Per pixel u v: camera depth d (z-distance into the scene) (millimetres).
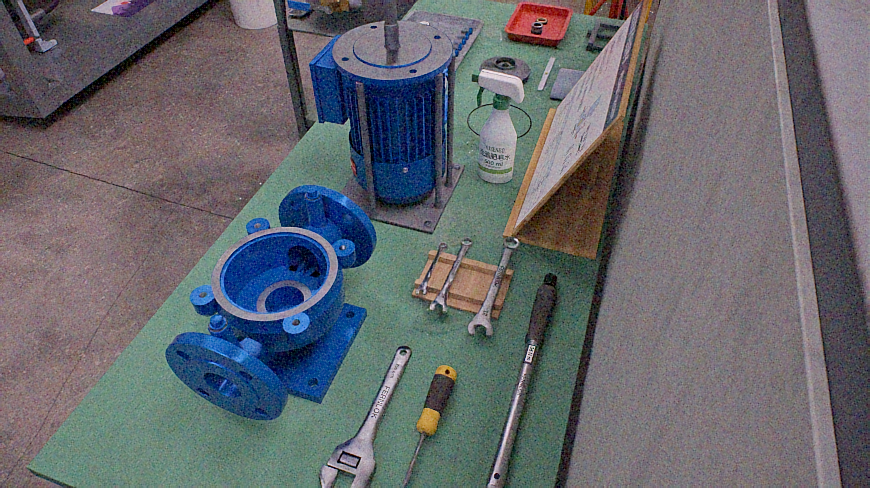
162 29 3083
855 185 169
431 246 1078
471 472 787
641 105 1269
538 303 956
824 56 220
